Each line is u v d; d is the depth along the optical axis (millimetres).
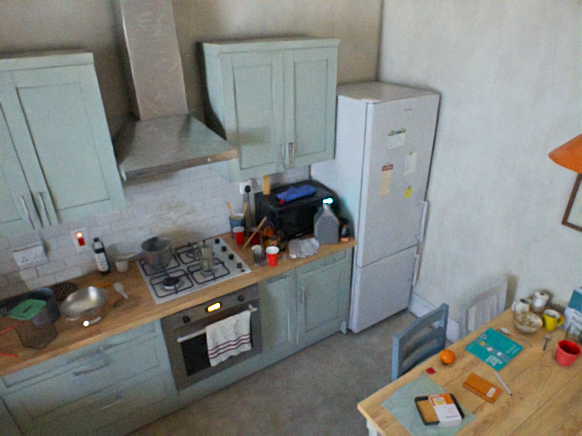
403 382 1893
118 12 1871
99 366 2093
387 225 2836
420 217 3019
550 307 2374
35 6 1805
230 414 2584
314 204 2734
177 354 2298
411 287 3400
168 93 2057
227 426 2507
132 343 2149
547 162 2168
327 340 3165
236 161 2337
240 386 2780
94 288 2129
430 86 2689
